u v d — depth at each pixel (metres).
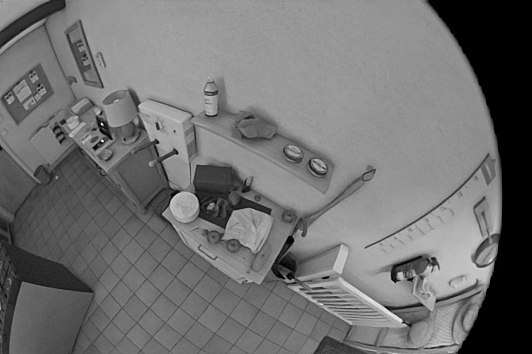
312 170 0.516
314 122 0.490
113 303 1.328
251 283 1.444
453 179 0.167
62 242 1.609
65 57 1.142
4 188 1.460
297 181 0.741
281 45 0.359
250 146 0.586
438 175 0.223
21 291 0.556
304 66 0.370
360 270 0.834
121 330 1.199
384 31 0.132
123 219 1.769
